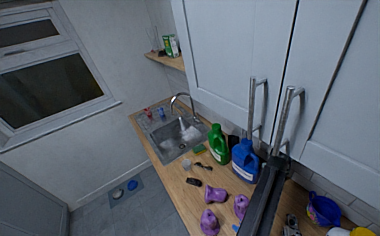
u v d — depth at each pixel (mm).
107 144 1797
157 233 1564
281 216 720
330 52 209
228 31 348
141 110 1815
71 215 1899
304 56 237
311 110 266
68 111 1586
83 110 1613
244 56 343
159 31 1417
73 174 1739
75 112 1611
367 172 238
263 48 288
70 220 1850
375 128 212
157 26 1404
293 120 305
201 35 436
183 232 1528
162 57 1205
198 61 511
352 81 210
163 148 1476
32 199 1442
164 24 1271
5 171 1329
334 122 252
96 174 1894
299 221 692
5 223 1125
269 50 280
